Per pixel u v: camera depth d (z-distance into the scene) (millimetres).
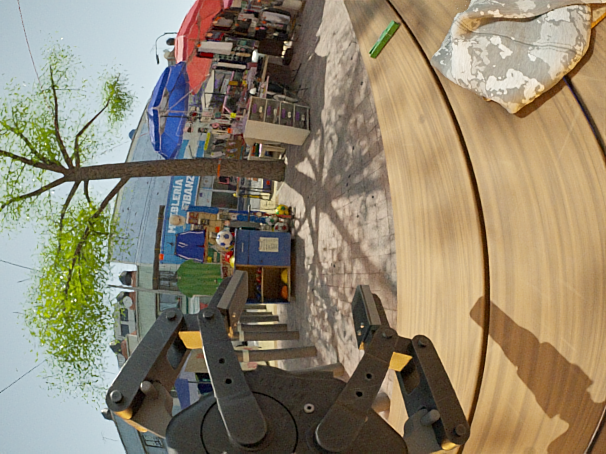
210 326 87
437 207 178
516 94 81
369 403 57
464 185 150
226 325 102
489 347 110
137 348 66
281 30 3585
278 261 2684
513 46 69
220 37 3023
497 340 105
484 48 87
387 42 231
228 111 6962
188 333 87
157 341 72
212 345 73
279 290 3109
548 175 80
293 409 59
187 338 88
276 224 3107
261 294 2598
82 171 2481
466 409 108
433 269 178
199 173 3426
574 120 53
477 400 109
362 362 74
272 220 3157
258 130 2529
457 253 154
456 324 144
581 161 55
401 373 91
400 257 223
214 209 3309
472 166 150
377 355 82
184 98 3808
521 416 62
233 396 56
